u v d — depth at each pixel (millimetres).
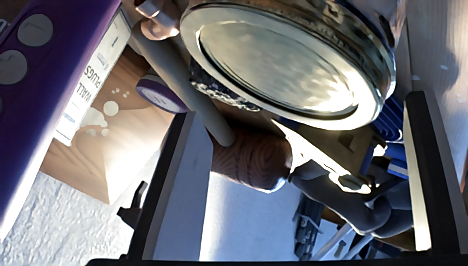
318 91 170
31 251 614
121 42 418
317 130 295
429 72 269
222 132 513
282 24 134
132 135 675
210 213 1013
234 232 1138
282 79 175
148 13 327
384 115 313
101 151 646
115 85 604
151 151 723
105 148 649
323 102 177
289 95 187
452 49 237
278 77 175
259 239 1286
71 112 385
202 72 362
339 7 133
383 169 403
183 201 132
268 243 1351
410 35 245
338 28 134
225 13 144
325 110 184
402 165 387
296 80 170
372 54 141
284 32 138
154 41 397
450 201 98
